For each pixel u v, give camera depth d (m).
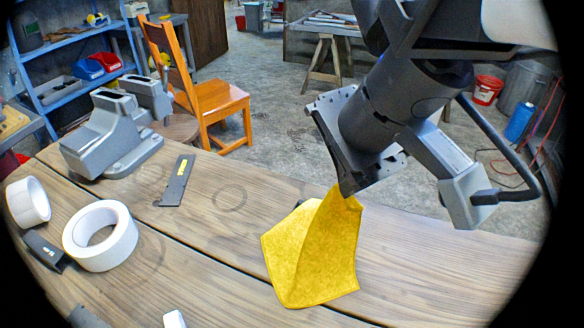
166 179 0.537
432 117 2.001
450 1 0.095
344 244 0.345
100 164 0.509
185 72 1.366
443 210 1.501
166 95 0.653
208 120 1.621
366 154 0.229
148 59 2.765
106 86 2.168
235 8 7.208
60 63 1.896
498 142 0.139
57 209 0.459
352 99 0.214
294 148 2.015
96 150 0.494
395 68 0.158
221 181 0.534
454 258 0.382
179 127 1.307
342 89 0.268
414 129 0.181
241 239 0.424
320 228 0.332
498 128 2.227
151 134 0.631
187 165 0.566
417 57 0.132
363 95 0.197
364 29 0.195
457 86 0.143
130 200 0.488
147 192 0.506
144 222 0.452
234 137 2.138
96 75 1.911
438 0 0.100
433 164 0.169
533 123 1.783
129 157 0.562
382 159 0.230
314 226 0.338
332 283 0.350
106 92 0.555
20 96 1.642
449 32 0.098
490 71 2.627
